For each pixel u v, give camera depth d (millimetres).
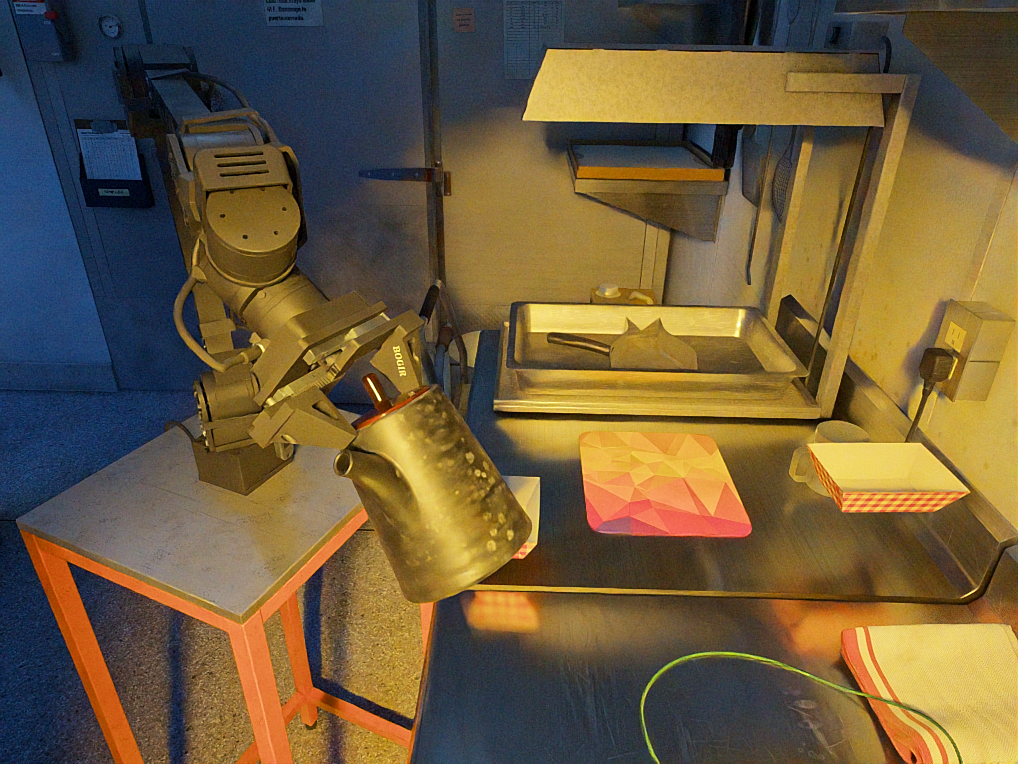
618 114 976
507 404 1186
